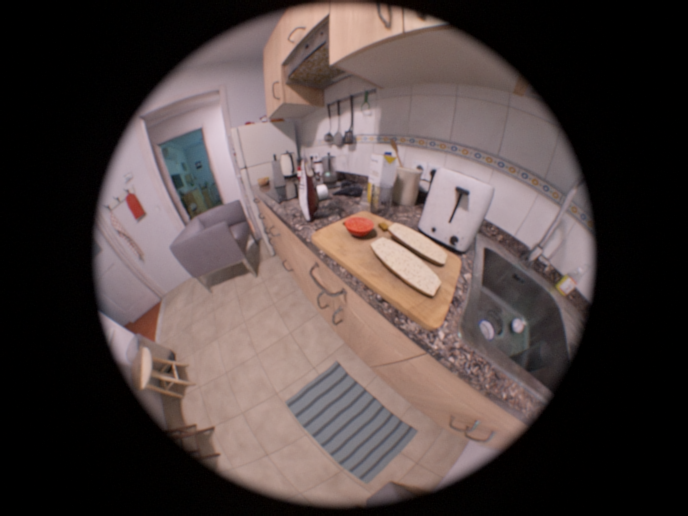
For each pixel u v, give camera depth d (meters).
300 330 0.951
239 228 1.258
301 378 0.682
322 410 0.527
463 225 0.243
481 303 0.330
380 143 0.577
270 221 0.815
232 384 0.547
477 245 0.316
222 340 0.781
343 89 0.487
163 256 0.851
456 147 0.339
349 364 0.771
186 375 0.446
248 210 1.529
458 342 0.141
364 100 0.449
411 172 0.416
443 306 0.174
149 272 0.715
